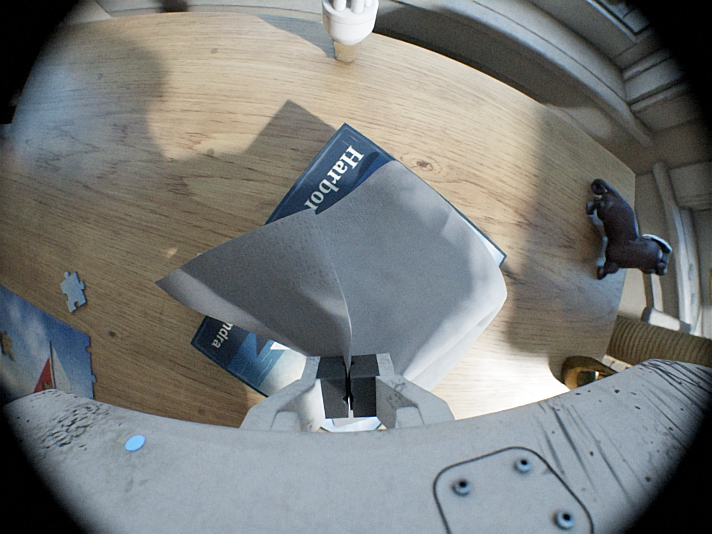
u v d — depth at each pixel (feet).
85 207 0.590
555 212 0.740
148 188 0.615
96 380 0.625
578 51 1.024
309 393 0.227
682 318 1.354
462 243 0.456
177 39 0.581
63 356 0.598
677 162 1.076
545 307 0.758
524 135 0.712
